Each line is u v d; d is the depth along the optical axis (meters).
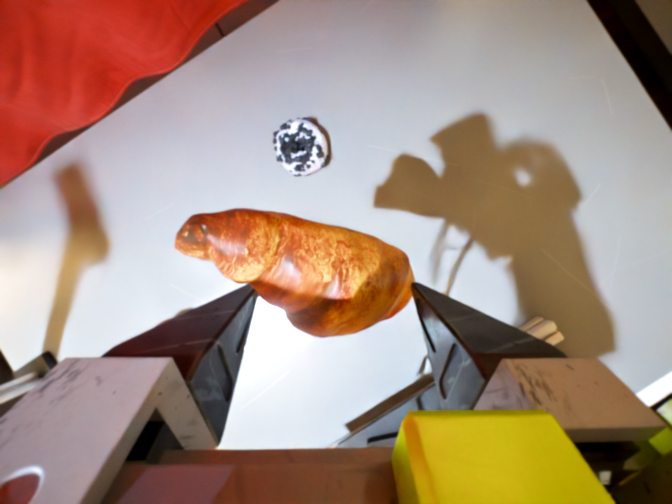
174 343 0.069
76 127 0.383
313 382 0.381
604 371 0.053
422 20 0.375
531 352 0.067
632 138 0.370
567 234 0.373
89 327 0.388
